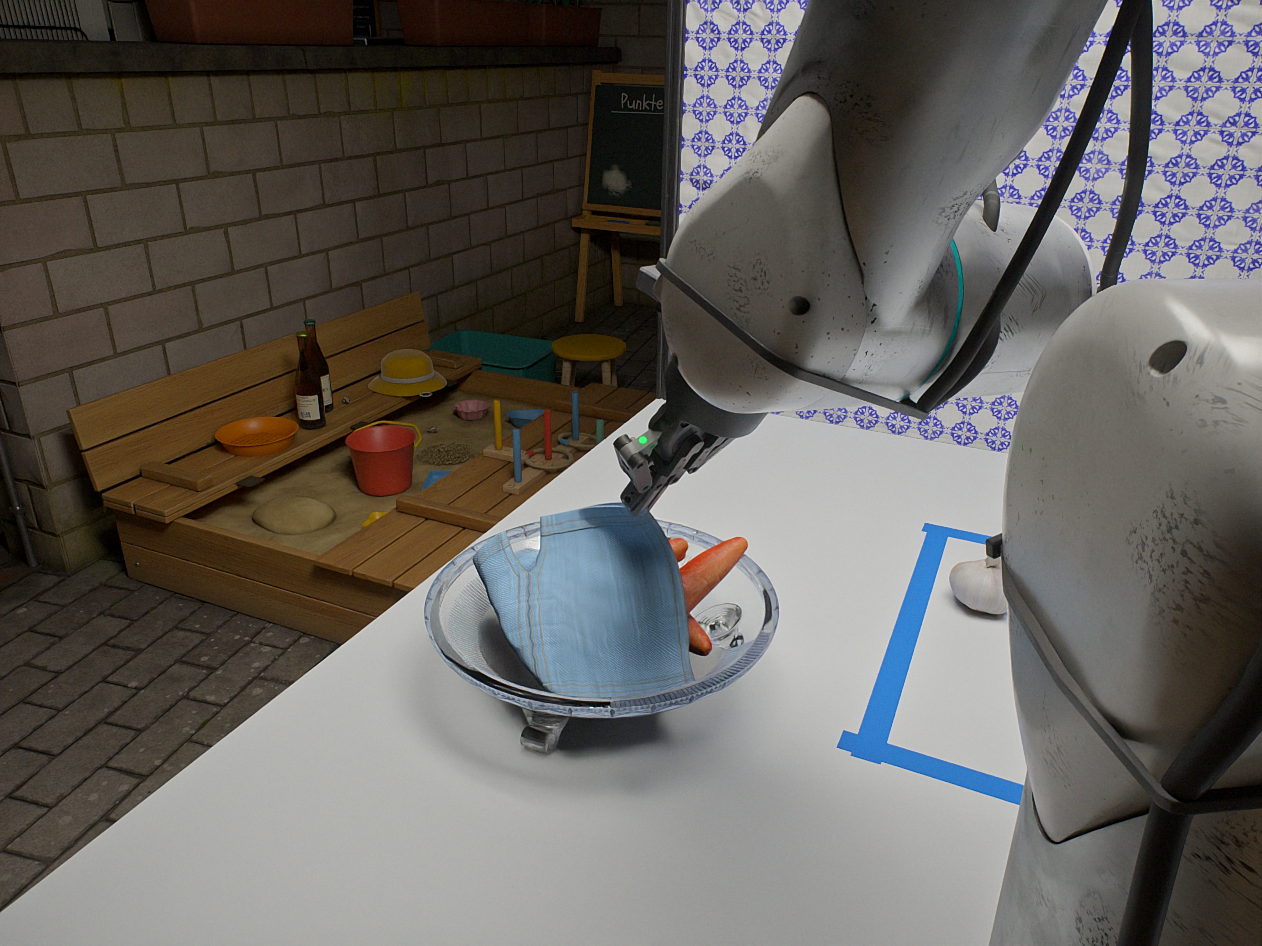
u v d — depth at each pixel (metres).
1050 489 0.249
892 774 0.700
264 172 2.611
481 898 0.594
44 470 2.201
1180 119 1.045
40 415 2.167
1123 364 0.212
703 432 0.672
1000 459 1.232
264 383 2.573
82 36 2.344
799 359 0.372
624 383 3.622
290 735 0.727
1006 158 0.363
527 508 1.079
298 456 2.436
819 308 0.364
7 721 1.813
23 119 2.023
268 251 2.673
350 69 2.836
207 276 2.503
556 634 0.726
